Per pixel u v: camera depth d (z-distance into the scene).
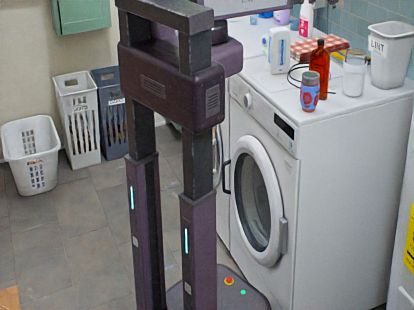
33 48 3.939
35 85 4.033
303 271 2.431
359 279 2.620
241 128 2.684
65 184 3.822
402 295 1.908
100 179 3.867
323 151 2.238
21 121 4.018
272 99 2.315
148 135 2.043
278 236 2.399
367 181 2.413
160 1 1.711
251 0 1.911
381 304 2.797
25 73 3.973
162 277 2.299
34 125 4.065
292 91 2.371
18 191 3.736
